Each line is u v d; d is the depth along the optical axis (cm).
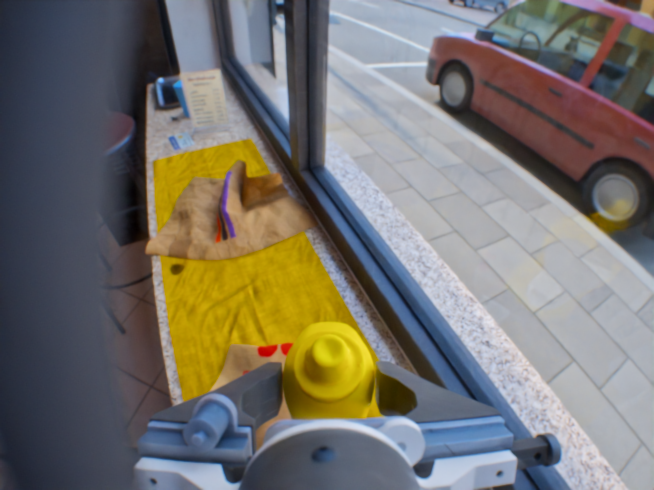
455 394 13.8
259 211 54.6
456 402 13.0
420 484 8.5
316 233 56.7
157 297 44.8
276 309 45.4
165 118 84.4
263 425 32.4
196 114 77.0
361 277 48.1
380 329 44.9
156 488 8.5
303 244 54.5
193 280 47.4
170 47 145.6
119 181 122.8
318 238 55.9
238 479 9.4
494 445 10.4
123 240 143.1
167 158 69.7
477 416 11.6
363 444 7.7
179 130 79.6
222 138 77.5
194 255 50.0
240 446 9.8
